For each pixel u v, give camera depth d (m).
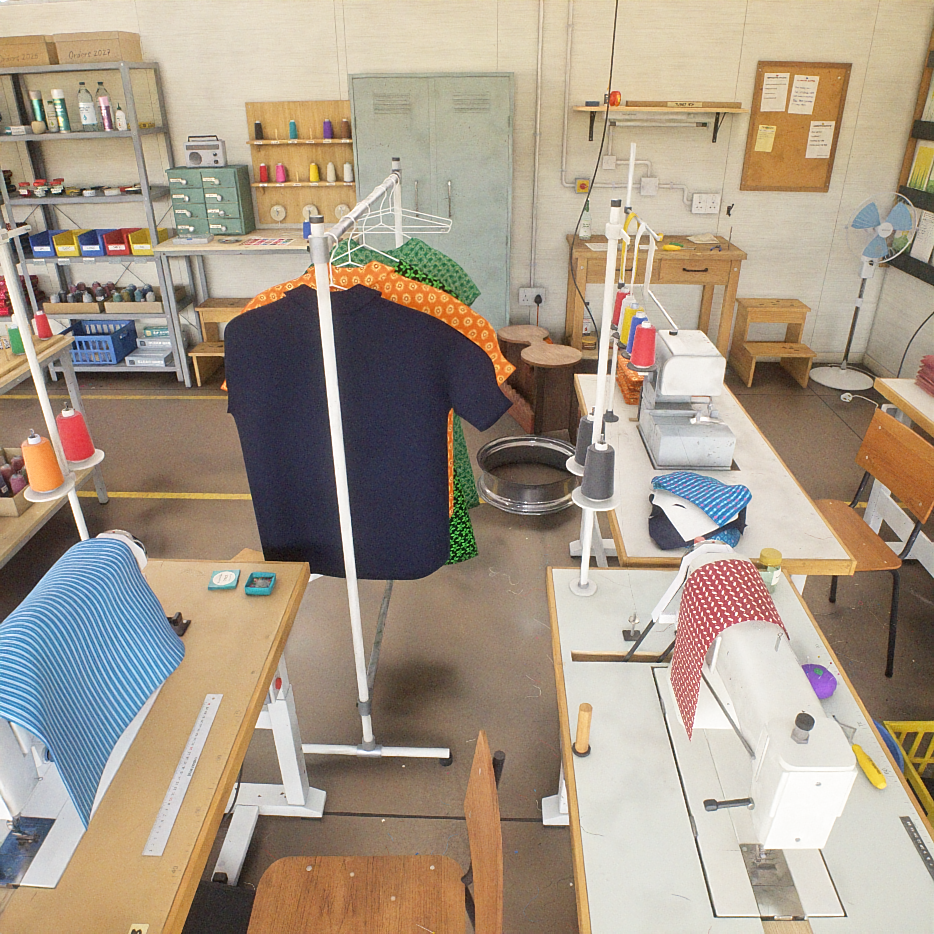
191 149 4.319
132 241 4.403
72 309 4.556
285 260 4.808
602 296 4.843
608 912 0.954
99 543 1.258
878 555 2.182
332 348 1.489
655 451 2.092
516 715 2.226
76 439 1.504
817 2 3.980
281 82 4.295
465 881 1.291
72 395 3.091
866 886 0.974
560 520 3.213
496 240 4.243
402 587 2.797
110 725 1.176
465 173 4.073
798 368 4.651
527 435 3.627
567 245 4.694
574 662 1.380
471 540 2.342
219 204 4.390
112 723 1.182
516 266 4.771
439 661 2.438
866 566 2.131
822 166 4.384
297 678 2.369
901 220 4.114
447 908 1.251
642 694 1.305
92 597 1.152
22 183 4.227
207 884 1.643
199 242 4.267
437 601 2.720
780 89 4.193
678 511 1.748
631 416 2.384
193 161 4.360
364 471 1.696
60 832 1.056
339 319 1.530
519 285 4.831
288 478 1.713
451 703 2.271
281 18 4.131
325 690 2.322
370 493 1.724
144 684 1.248
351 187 4.559
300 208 4.631
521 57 4.187
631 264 4.199
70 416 1.492
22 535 2.735
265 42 4.194
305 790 1.889
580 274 4.232
